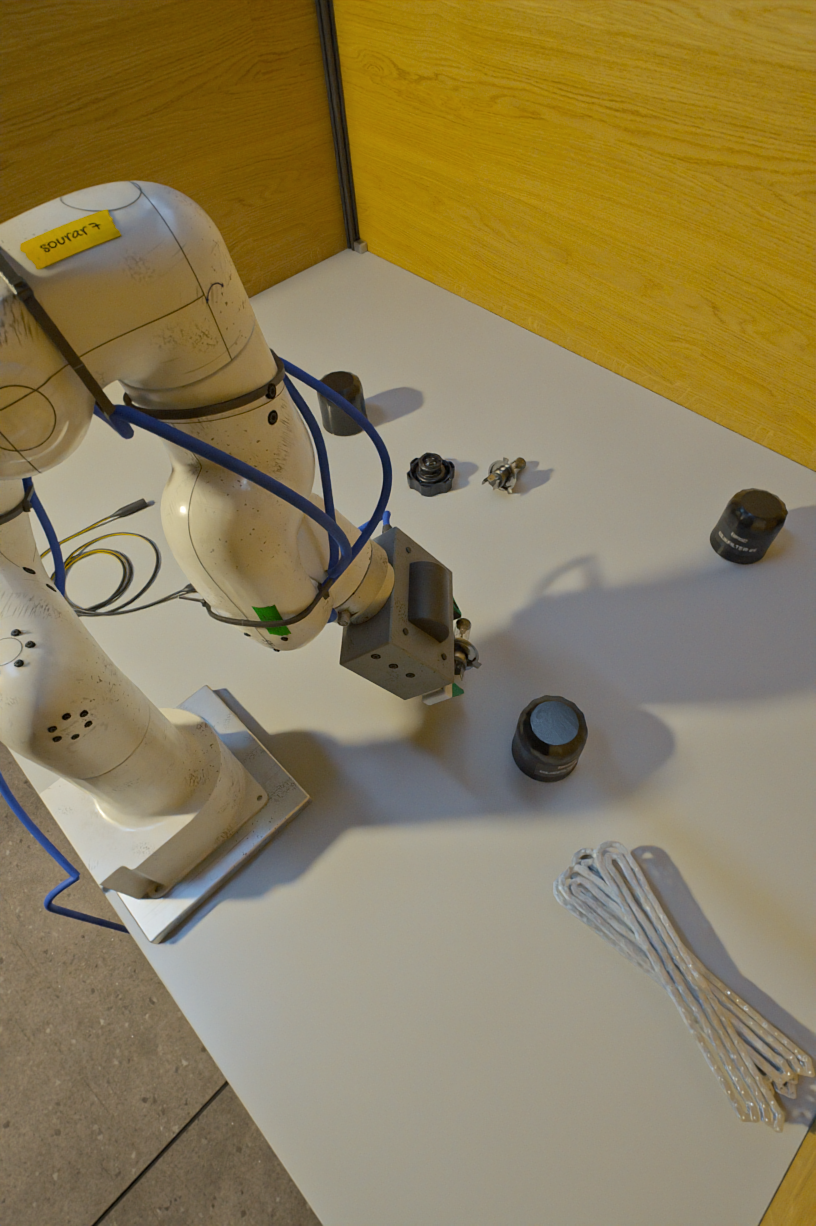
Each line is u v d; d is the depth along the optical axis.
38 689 0.356
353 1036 0.500
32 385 0.246
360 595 0.489
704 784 0.604
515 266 0.975
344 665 0.519
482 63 0.814
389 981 0.521
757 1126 0.461
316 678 0.683
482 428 0.903
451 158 0.937
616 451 0.867
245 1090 0.483
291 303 1.104
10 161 0.777
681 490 0.822
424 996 0.514
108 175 0.859
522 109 0.814
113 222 0.248
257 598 0.389
